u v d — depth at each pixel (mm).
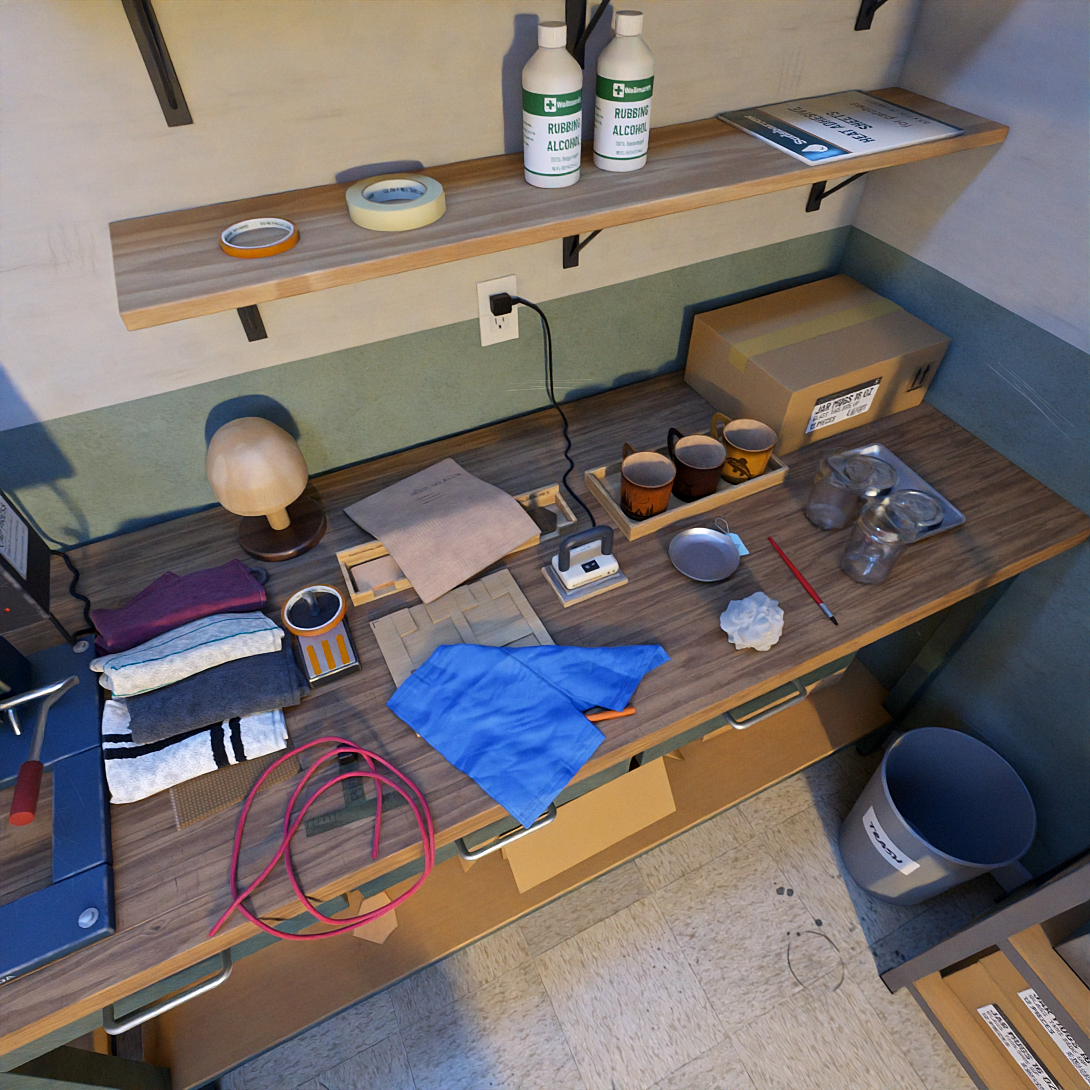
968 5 1053
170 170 827
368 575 1036
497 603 1014
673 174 927
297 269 749
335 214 845
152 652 861
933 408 1332
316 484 1194
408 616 993
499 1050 1388
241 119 823
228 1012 1242
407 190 866
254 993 1262
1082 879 915
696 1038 1400
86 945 716
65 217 814
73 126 761
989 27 1037
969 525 1122
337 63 827
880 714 1635
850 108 1093
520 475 1207
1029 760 1415
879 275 1358
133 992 728
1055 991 1030
